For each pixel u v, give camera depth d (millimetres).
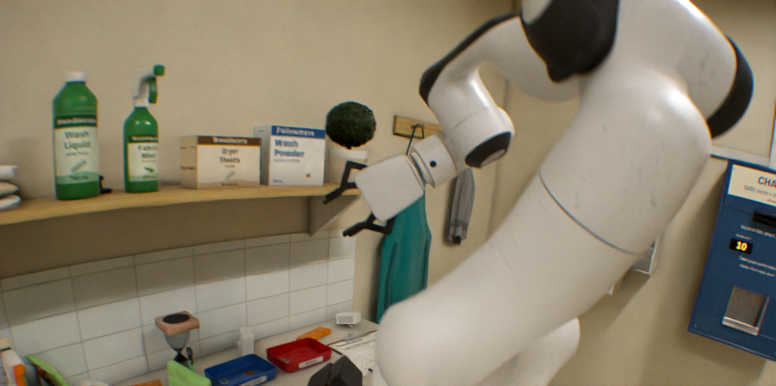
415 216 1500
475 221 1947
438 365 381
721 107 261
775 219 1050
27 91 595
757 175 1059
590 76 265
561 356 461
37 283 735
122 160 796
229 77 903
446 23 1370
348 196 1111
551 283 325
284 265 1222
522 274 336
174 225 942
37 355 774
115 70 709
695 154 230
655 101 225
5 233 660
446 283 396
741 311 1273
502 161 1923
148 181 694
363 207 1391
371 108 1267
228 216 1043
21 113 604
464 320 372
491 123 606
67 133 563
